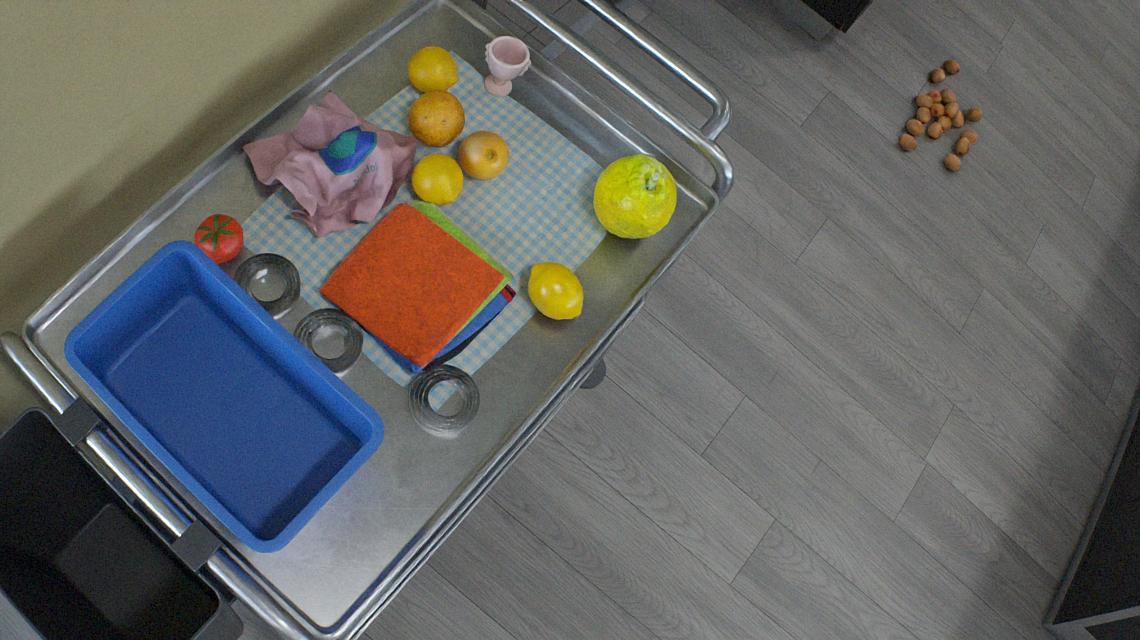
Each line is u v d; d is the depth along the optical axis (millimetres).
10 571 908
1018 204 2586
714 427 2086
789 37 2620
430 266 1084
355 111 1183
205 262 945
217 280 942
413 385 1059
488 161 1125
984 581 2082
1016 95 2782
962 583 2067
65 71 823
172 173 1142
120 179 1045
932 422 2220
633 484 1993
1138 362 2474
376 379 1053
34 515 1047
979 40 2845
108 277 1025
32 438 928
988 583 2082
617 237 1193
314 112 1099
